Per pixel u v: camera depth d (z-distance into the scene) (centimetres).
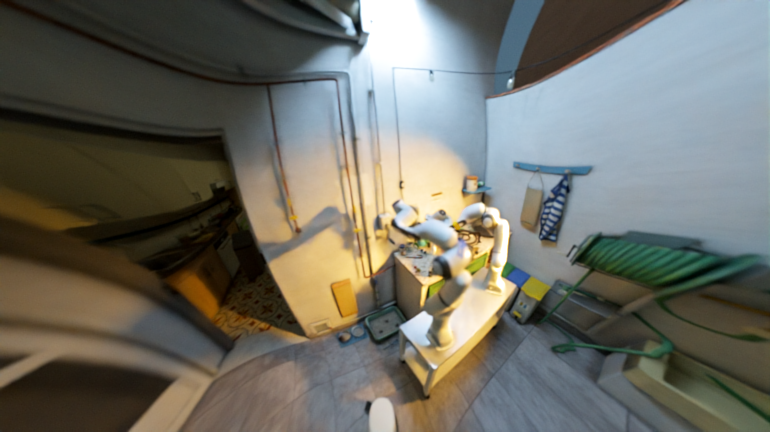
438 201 171.9
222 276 213.0
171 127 72.9
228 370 131.0
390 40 99.6
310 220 123.5
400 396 107.0
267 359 136.1
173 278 146.9
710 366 102.8
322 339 161.6
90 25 63.1
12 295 84.3
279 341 154.6
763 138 81.6
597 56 97.4
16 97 65.1
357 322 180.8
